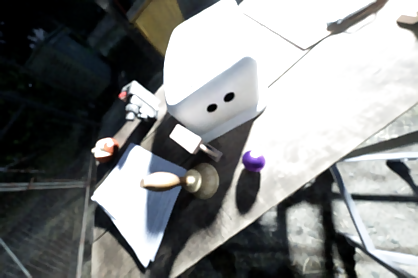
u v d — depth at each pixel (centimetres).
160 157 35.1
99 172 48.6
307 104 22.0
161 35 129.0
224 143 27.0
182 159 31.0
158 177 14.1
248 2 42.3
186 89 20.0
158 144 37.6
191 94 19.2
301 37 26.9
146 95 40.1
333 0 26.5
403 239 54.5
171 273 22.5
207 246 21.3
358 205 63.9
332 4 26.2
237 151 24.9
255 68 18.0
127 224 29.8
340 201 67.3
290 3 32.1
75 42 262.1
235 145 25.6
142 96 38.4
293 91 24.0
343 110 19.2
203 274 84.9
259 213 19.5
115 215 32.2
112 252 30.8
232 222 20.9
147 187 13.0
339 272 59.2
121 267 28.0
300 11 29.6
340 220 64.9
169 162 31.3
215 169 25.8
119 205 32.9
